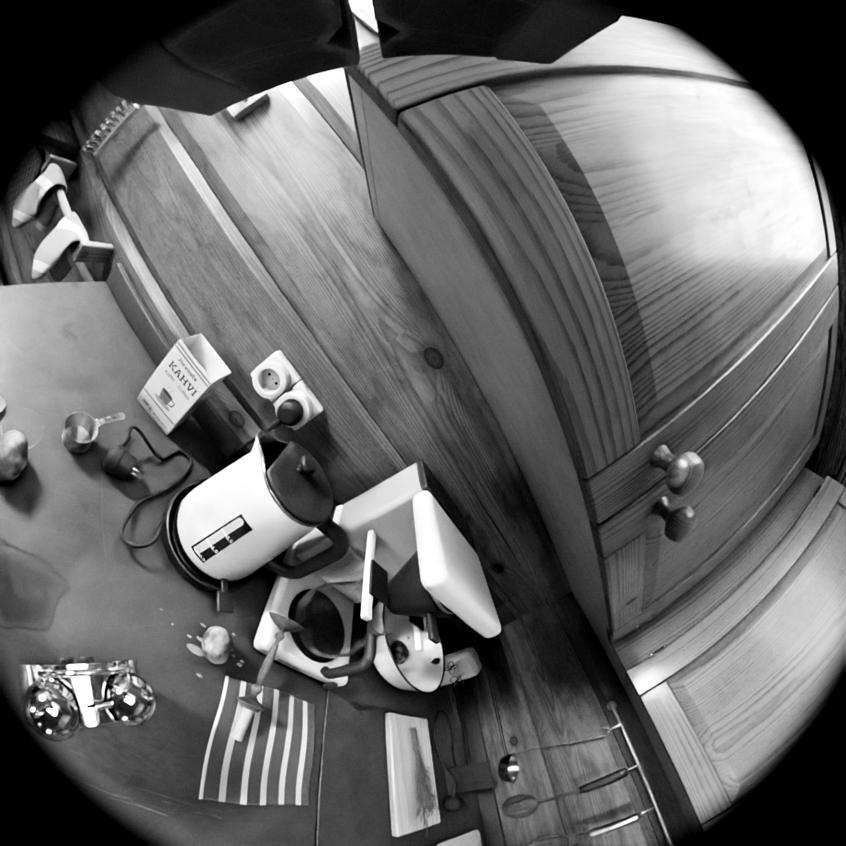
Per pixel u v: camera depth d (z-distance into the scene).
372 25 0.159
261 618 0.362
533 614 0.827
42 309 0.171
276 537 0.296
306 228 0.353
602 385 0.155
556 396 0.161
